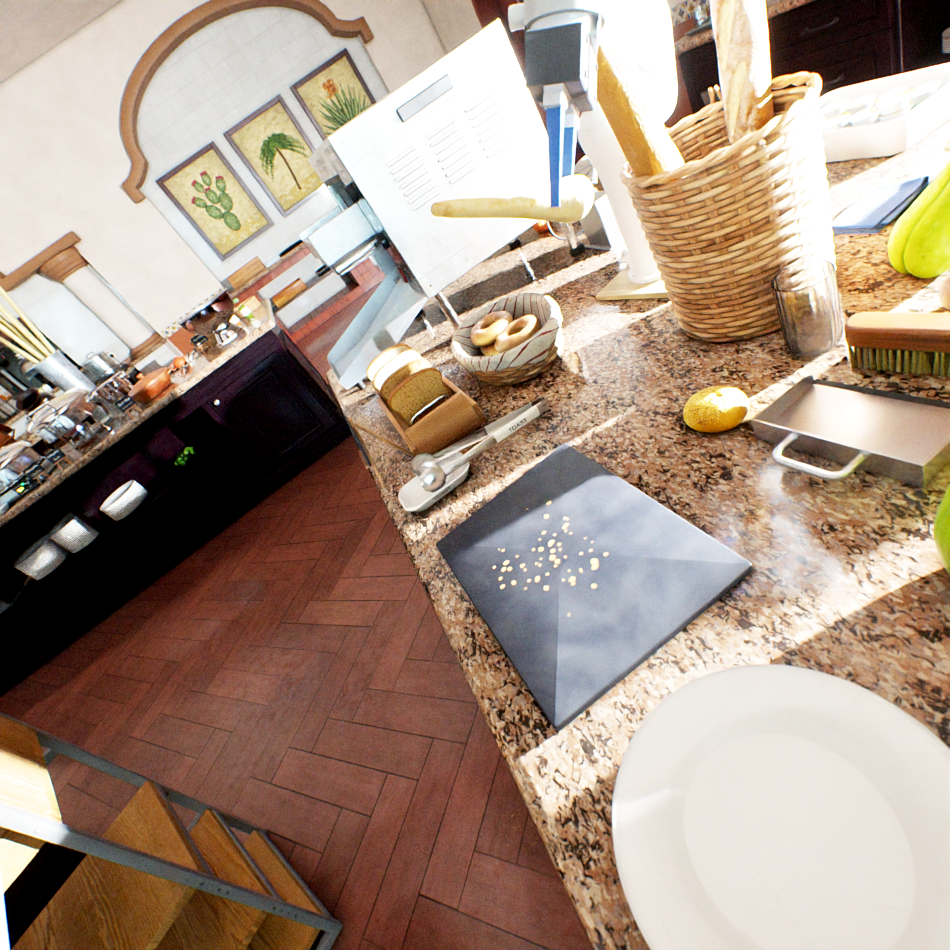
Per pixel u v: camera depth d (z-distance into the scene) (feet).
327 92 20.453
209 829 4.905
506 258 5.274
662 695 1.518
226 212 20.941
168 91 18.855
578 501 2.216
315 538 9.555
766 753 1.115
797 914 0.928
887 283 2.259
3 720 3.914
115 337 21.440
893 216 2.527
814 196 2.101
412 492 2.934
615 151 2.824
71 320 20.674
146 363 21.408
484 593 2.113
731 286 2.304
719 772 1.133
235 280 20.756
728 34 2.141
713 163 1.973
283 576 9.179
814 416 1.938
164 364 21.658
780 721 1.135
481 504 2.593
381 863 4.739
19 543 11.992
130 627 10.872
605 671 1.622
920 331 1.740
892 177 2.826
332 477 11.016
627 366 2.807
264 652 7.890
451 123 3.557
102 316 20.504
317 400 11.565
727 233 2.144
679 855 1.061
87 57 17.550
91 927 3.862
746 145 1.918
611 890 1.256
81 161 18.578
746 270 2.229
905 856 0.913
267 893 4.170
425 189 3.666
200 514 12.323
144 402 10.889
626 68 1.904
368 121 3.386
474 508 2.599
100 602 11.714
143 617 10.893
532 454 2.675
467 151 3.656
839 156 3.205
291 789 5.832
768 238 2.139
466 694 5.568
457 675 5.803
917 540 1.466
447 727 5.399
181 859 3.879
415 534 2.694
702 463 2.064
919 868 0.894
